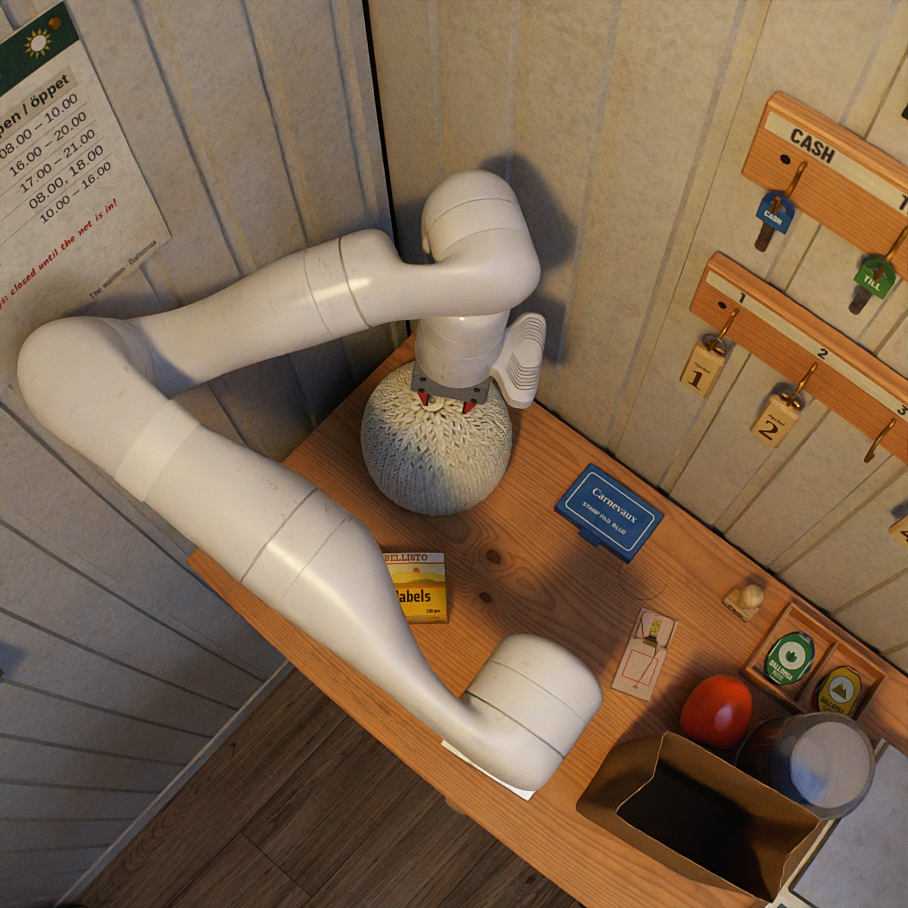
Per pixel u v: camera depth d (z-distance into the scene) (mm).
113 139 562
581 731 586
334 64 712
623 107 580
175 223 682
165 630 1155
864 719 867
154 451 556
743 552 986
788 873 762
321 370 1069
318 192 823
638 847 735
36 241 561
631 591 942
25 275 571
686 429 868
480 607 936
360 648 561
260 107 674
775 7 428
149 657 1163
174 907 1539
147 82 557
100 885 1552
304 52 671
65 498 782
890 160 439
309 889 1566
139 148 594
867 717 868
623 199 662
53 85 488
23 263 563
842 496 751
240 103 651
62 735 1073
